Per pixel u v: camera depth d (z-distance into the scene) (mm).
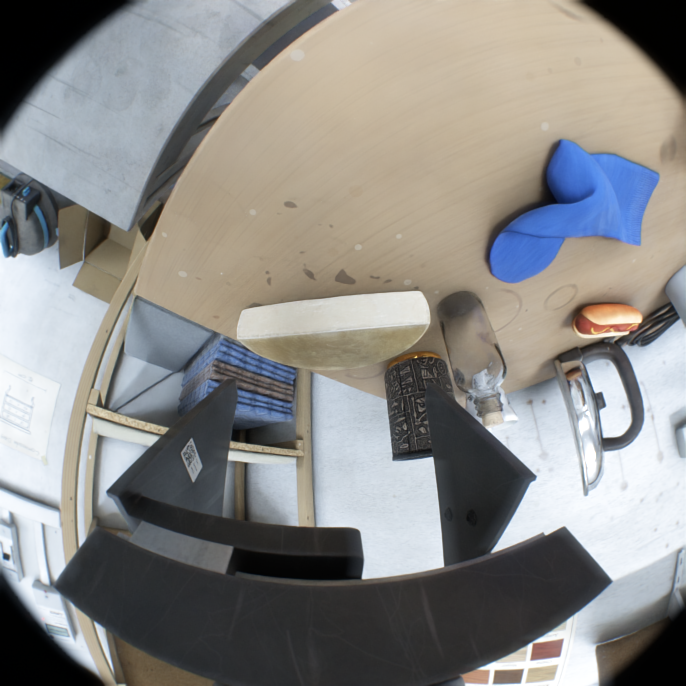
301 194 103
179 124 69
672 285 127
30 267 354
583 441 242
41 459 305
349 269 152
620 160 56
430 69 50
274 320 168
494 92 54
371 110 69
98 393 324
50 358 437
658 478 183
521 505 374
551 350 288
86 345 589
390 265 151
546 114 55
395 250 140
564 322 222
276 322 167
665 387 228
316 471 753
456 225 123
